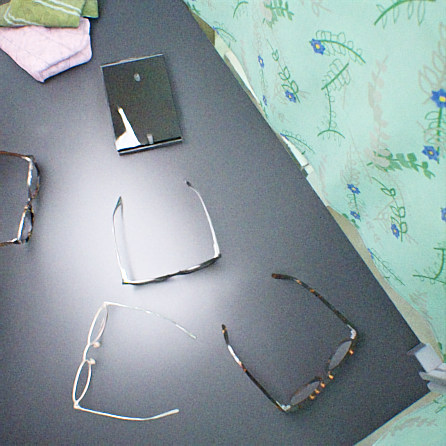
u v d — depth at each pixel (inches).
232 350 22.42
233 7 24.17
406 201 18.84
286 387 23.20
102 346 23.69
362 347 23.70
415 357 22.68
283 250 24.98
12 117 26.96
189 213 25.50
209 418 22.83
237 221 25.39
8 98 27.27
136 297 24.32
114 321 24.01
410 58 13.53
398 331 23.91
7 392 23.12
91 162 26.25
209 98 27.30
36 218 25.41
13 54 27.18
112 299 24.29
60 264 24.76
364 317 24.08
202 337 23.81
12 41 27.45
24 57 26.63
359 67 16.63
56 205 25.60
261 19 21.04
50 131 26.74
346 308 24.20
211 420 22.80
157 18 28.70
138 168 26.17
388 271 23.57
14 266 24.73
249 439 22.59
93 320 24.02
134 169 26.15
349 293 24.40
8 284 24.49
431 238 18.05
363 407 22.97
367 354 23.61
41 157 26.33
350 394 23.12
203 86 27.50
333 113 20.35
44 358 23.54
